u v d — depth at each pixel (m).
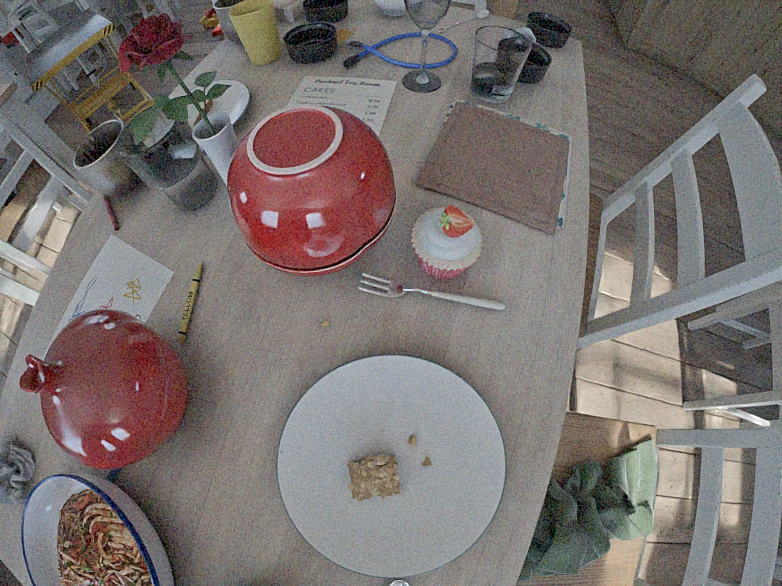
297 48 0.418
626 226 1.225
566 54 0.479
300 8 0.497
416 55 0.459
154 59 0.143
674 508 0.857
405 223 0.352
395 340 0.311
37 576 0.177
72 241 0.355
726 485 0.863
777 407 0.945
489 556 0.246
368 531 0.249
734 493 0.847
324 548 0.236
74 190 0.910
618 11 1.877
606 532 0.472
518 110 0.416
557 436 0.280
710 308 1.105
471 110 0.407
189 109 0.419
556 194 0.362
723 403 0.791
